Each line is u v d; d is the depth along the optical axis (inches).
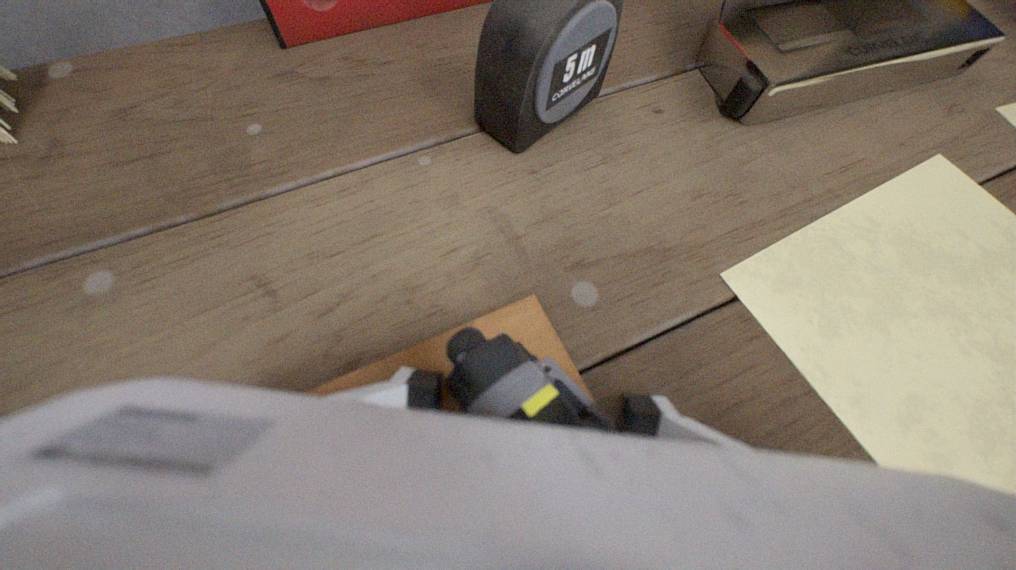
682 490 2.66
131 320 6.11
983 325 6.82
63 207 6.85
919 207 7.82
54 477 2.23
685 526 2.33
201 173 7.28
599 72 7.56
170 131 7.64
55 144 7.37
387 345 6.16
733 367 6.31
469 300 6.54
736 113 8.22
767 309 6.73
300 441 2.79
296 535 2.11
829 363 6.40
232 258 6.62
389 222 7.06
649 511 2.43
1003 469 5.87
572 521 2.29
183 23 10.98
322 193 7.23
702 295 6.80
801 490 2.79
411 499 2.34
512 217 7.23
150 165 7.29
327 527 2.10
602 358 6.32
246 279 6.48
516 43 6.10
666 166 7.92
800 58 7.91
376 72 8.58
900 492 2.89
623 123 8.34
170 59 8.42
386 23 9.17
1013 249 7.52
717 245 7.23
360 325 6.27
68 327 6.02
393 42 9.00
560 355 6.09
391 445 2.86
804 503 2.65
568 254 6.98
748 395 6.14
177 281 6.41
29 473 2.24
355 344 6.14
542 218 7.26
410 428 3.11
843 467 3.16
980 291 7.10
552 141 8.02
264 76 8.36
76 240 6.61
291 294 6.42
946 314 6.87
